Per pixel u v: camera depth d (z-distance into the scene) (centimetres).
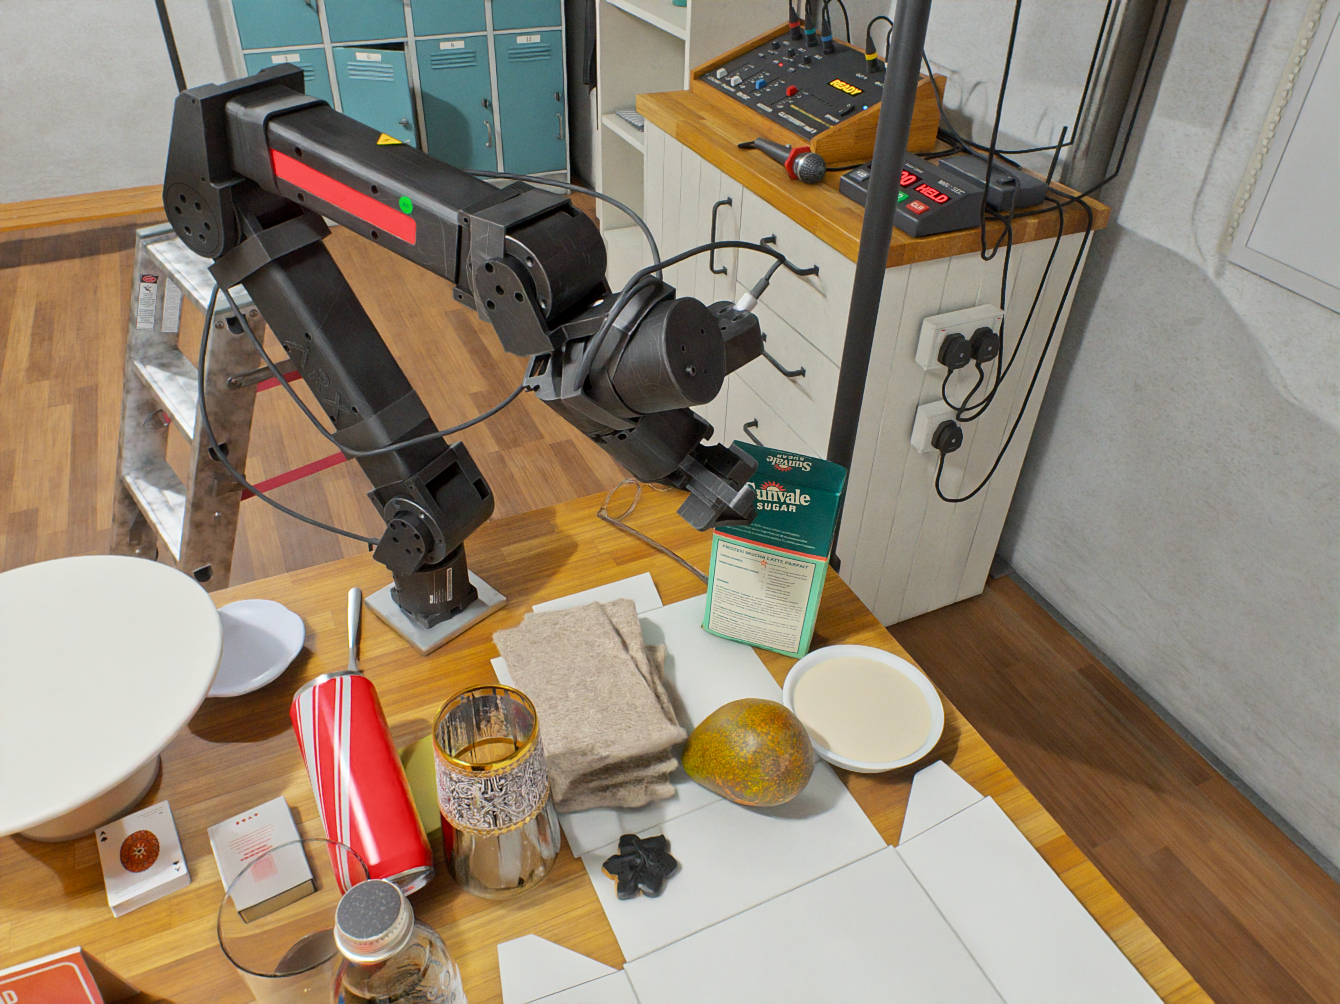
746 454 63.9
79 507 235.1
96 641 63.6
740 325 62.4
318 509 237.3
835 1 235.3
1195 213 161.5
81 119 364.7
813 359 171.6
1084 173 173.3
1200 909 159.6
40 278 334.9
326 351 67.3
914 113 178.0
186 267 171.8
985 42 194.6
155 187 358.7
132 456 198.1
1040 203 161.6
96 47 353.8
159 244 179.4
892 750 68.7
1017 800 68.6
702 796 67.9
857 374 118.6
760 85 195.9
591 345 54.3
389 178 56.0
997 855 63.7
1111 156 173.7
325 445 259.1
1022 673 200.9
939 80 176.1
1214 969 151.5
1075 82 177.1
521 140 388.9
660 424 61.2
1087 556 203.7
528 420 271.6
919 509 190.7
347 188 57.6
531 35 367.1
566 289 54.9
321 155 57.1
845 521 182.7
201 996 56.0
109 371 286.4
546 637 73.2
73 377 283.2
